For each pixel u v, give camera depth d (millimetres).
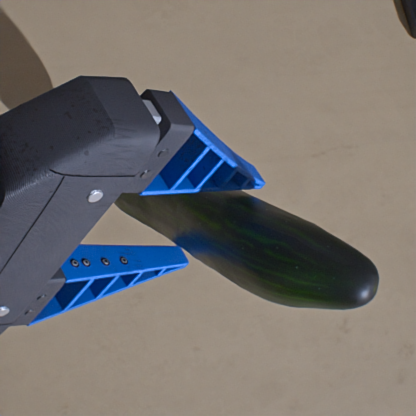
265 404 474
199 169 325
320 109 541
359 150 536
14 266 286
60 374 464
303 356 487
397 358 494
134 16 544
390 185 531
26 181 254
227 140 525
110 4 544
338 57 556
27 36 529
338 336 494
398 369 491
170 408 466
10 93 515
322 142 534
